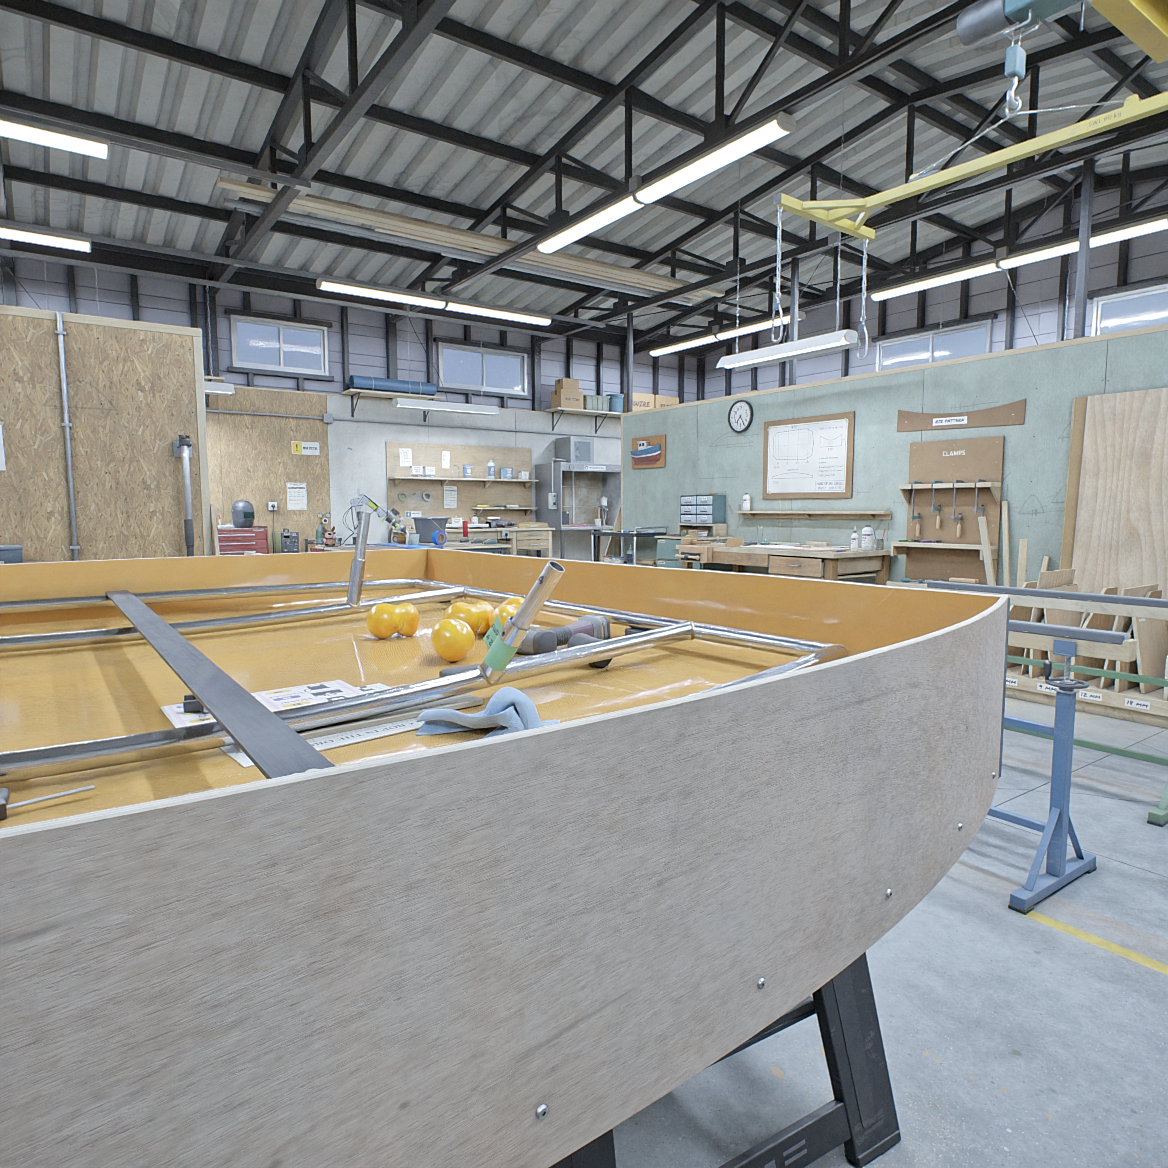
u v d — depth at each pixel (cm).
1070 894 224.0
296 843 37.1
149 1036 34.2
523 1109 46.2
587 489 1059.4
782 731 59.1
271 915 36.8
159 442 365.3
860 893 69.3
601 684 124.4
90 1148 33.3
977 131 534.3
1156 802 293.6
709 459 761.3
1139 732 384.9
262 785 36.1
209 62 487.2
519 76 542.1
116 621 198.1
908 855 76.4
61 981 32.2
